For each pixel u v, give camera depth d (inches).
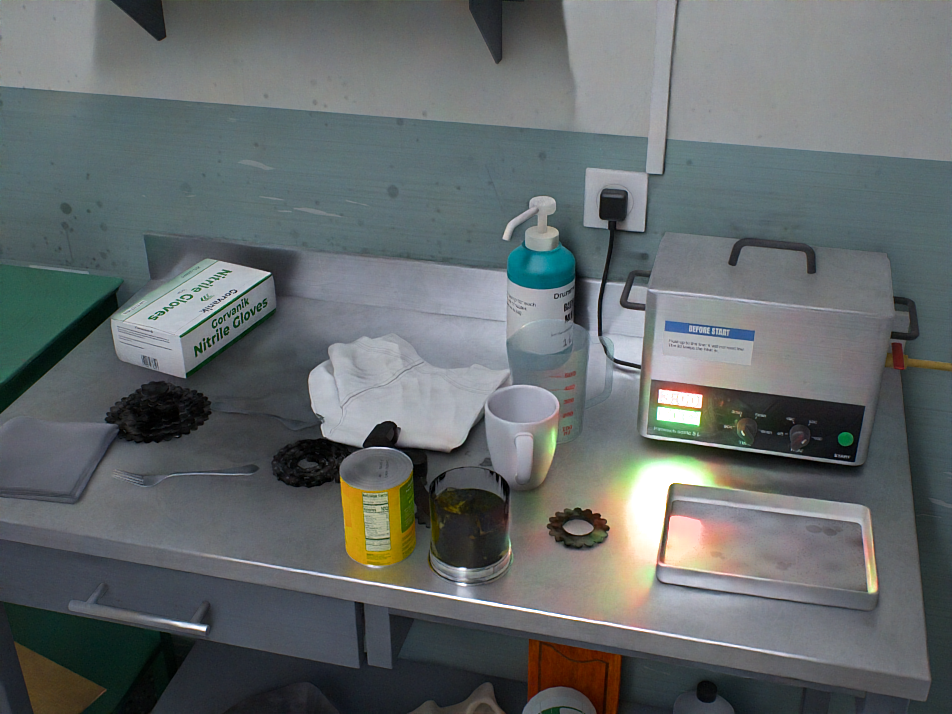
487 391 59.16
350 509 47.60
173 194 69.18
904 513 51.51
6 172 71.45
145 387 58.12
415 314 67.91
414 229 66.26
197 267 67.51
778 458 55.19
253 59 63.64
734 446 54.71
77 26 65.36
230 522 51.26
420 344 64.85
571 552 49.35
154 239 70.42
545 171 62.53
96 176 69.93
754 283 52.40
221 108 65.58
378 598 48.05
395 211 66.00
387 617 50.13
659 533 50.41
